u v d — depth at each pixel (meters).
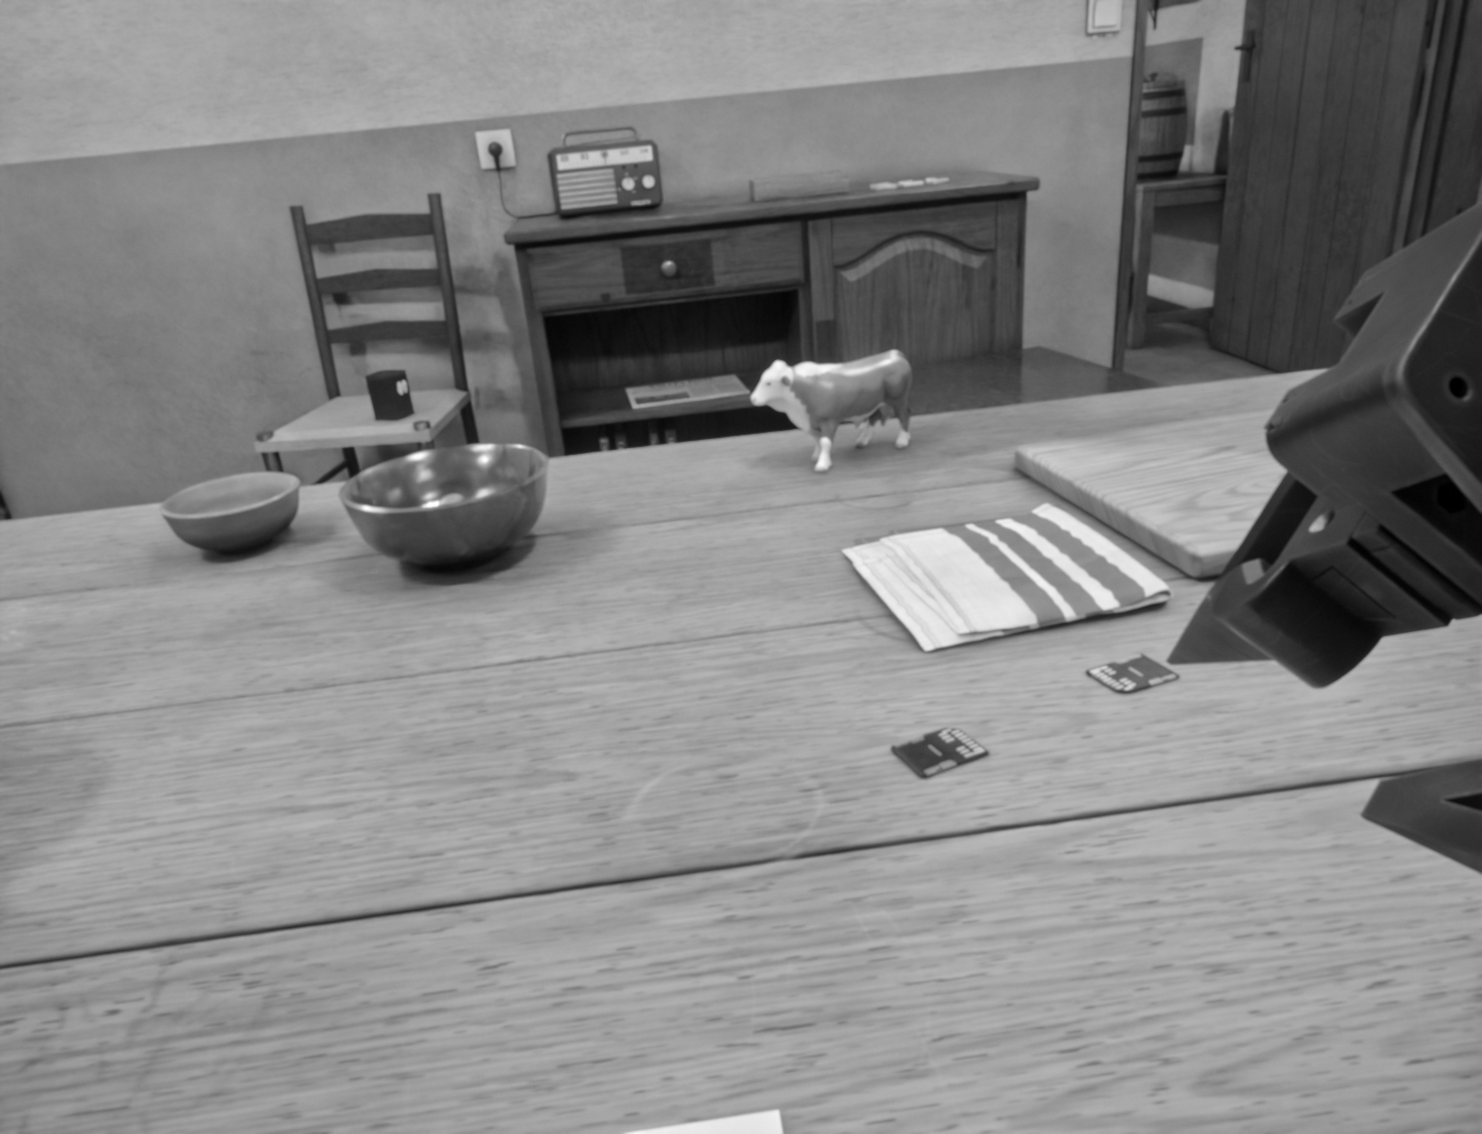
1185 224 4.441
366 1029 0.318
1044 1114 0.272
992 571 0.559
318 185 2.511
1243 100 3.682
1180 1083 0.277
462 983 0.332
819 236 2.310
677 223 2.249
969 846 0.371
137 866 0.403
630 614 0.572
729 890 0.361
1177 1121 0.267
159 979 0.346
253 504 0.685
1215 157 4.161
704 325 2.712
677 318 2.698
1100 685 0.461
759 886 0.362
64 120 2.403
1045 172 2.674
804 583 0.589
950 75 2.559
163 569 0.700
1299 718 0.425
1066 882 0.350
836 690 0.478
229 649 0.576
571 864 0.381
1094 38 2.559
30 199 2.460
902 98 2.569
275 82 2.416
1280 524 0.198
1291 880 0.342
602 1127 0.280
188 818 0.429
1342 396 0.132
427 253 2.598
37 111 2.390
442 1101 0.292
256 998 0.334
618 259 2.286
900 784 0.408
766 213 2.260
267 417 2.718
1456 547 0.137
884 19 2.495
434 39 2.414
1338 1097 0.269
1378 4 2.981
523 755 0.451
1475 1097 0.265
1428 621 0.150
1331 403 0.134
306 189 2.512
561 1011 0.318
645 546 0.662
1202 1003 0.300
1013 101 2.598
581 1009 0.318
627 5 2.427
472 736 0.469
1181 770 0.400
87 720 0.515
